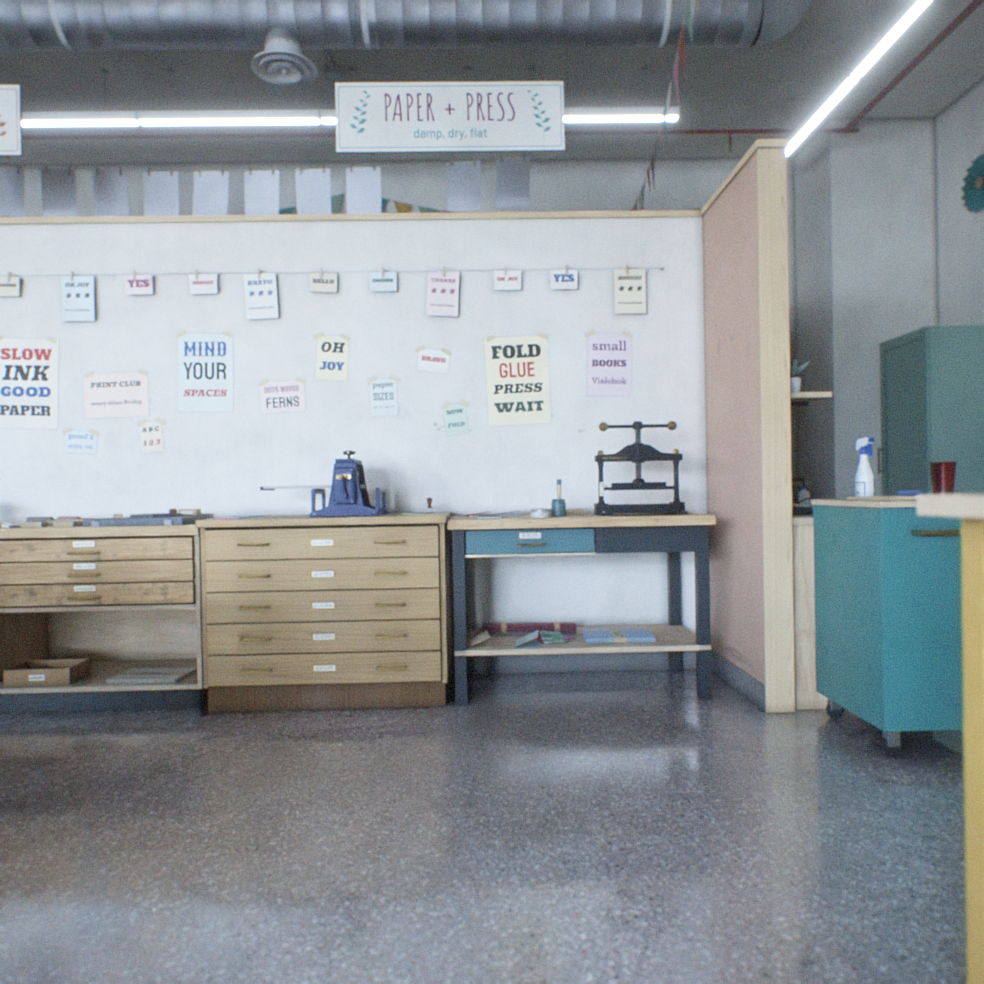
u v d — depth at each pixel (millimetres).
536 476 3728
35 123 5149
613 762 2491
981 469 5357
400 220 3705
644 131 5974
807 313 6492
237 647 3119
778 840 1923
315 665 3124
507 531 3197
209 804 2212
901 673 2467
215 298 3689
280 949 1501
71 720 3072
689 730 2803
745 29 4174
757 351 3040
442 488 3719
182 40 4152
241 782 2376
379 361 3708
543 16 4102
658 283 3734
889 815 2056
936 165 6027
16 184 4757
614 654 3739
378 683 3170
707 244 3660
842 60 5191
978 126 5521
